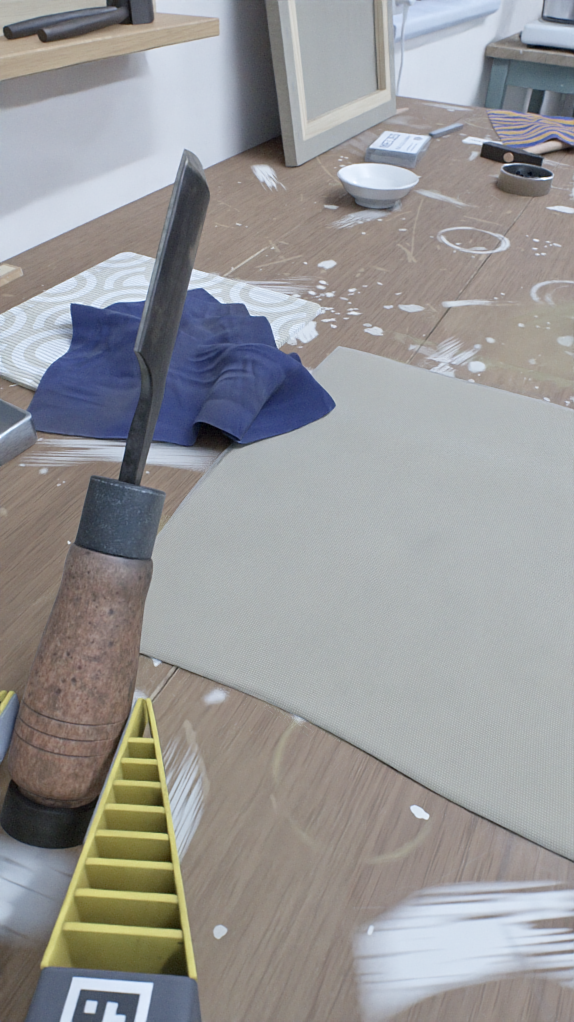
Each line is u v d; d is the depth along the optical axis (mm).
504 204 812
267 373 425
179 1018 133
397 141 948
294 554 360
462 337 551
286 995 214
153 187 813
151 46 591
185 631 320
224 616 327
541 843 251
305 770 272
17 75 480
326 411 452
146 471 410
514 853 249
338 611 332
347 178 800
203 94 835
